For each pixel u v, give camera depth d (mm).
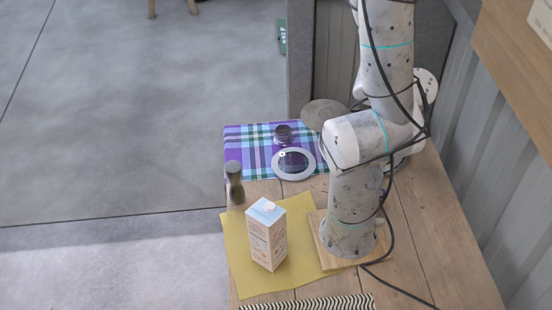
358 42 1750
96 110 3011
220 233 2346
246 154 1523
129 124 2911
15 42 3577
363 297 1177
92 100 3080
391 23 867
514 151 1252
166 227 2382
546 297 1165
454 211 1344
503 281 1374
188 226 2382
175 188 2552
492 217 1422
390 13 858
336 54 1750
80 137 2849
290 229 1322
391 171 1026
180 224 2392
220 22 3662
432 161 1475
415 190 1400
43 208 2493
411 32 895
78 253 2298
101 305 2111
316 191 1411
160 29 3626
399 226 1316
